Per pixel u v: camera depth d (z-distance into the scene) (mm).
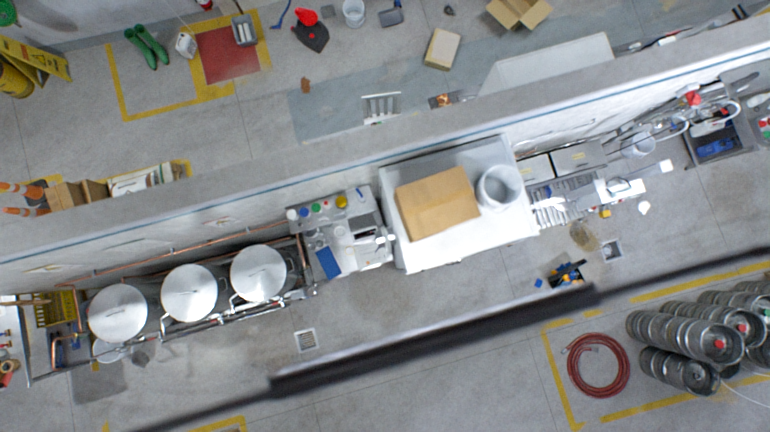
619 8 4786
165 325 3760
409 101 4635
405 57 4702
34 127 4576
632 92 2604
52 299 4138
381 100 4636
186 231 2873
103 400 4218
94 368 4257
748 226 4471
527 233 2542
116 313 3324
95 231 2211
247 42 4582
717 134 4391
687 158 4564
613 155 4566
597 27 4756
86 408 4209
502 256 4419
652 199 4505
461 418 4208
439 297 4362
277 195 2604
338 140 2265
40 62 4362
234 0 4445
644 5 4790
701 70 2569
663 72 2325
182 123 4592
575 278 4357
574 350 4266
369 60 4696
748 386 4265
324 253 3535
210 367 4261
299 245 3616
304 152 2256
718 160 4356
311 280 3954
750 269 4414
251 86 4650
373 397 4230
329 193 2984
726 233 4461
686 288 4385
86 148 4550
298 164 2247
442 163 2595
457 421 4204
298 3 4780
